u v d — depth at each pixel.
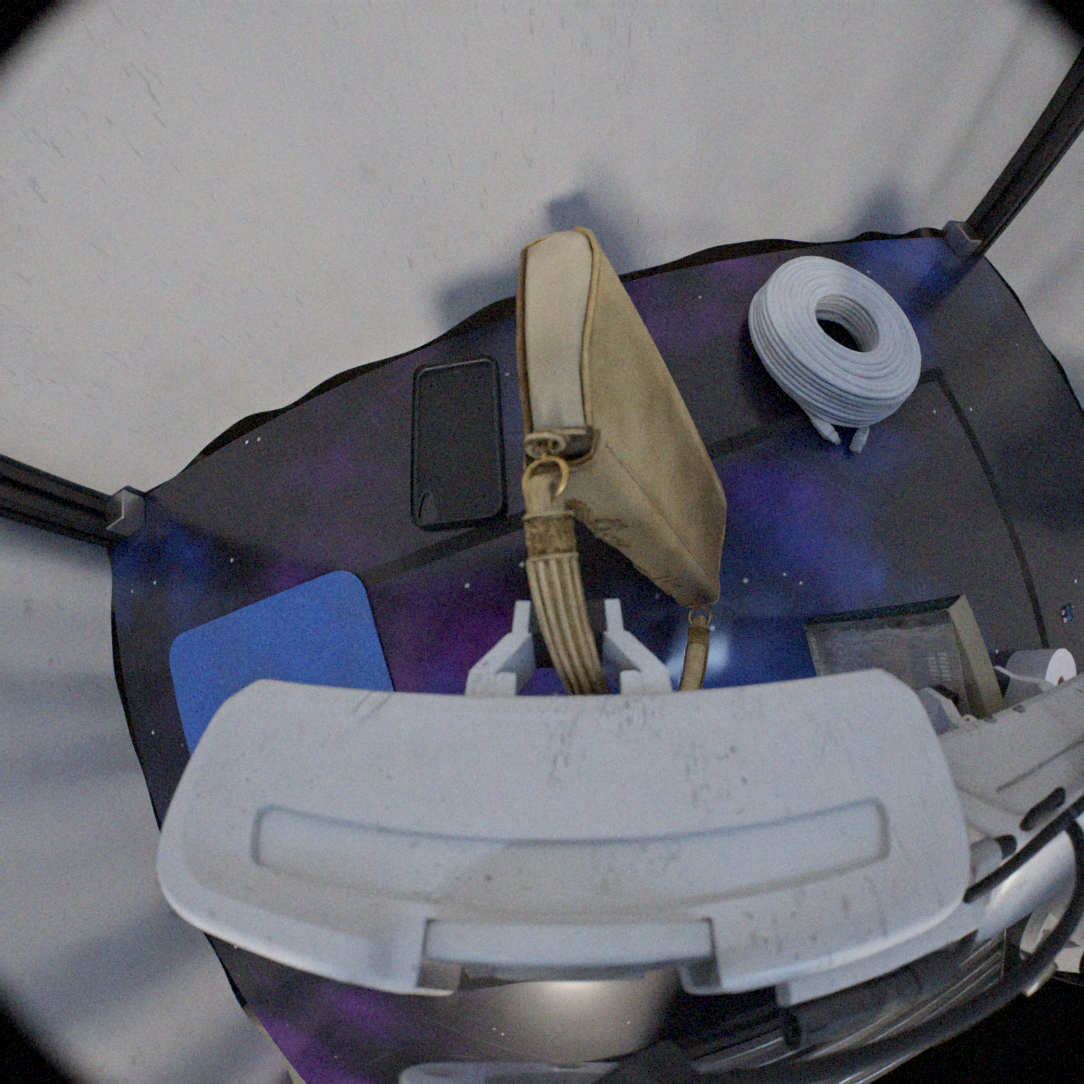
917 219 0.382
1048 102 0.139
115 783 0.285
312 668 0.339
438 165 0.245
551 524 0.124
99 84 0.075
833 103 0.226
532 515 0.125
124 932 0.198
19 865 0.134
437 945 0.056
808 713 0.096
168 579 0.374
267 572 0.365
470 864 0.075
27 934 0.101
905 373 0.303
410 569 0.355
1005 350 0.359
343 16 0.119
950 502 0.329
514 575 0.347
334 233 0.250
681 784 0.086
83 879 0.191
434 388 0.387
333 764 0.091
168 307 0.233
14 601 0.240
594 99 0.213
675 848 0.076
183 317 0.249
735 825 0.077
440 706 0.107
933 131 0.240
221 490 0.389
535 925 0.054
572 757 0.094
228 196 0.187
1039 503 0.316
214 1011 0.221
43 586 0.280
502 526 0.356
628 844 0.078
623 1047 0.240
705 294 0.393
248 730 0.096
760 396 0.365
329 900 0.063
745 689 0.106
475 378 0.386
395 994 0.267
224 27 0.089
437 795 0.086
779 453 0.352
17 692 0.216
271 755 0.092
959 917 0.052
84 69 0.061
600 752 0.094
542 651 0.145
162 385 0.306
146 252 0.187
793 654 0.316
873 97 0.207
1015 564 0.307
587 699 0.108
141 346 0.256
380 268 0.299
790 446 0.353
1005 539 0.314
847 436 0.351
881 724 0.090
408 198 0.258
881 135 0.248
